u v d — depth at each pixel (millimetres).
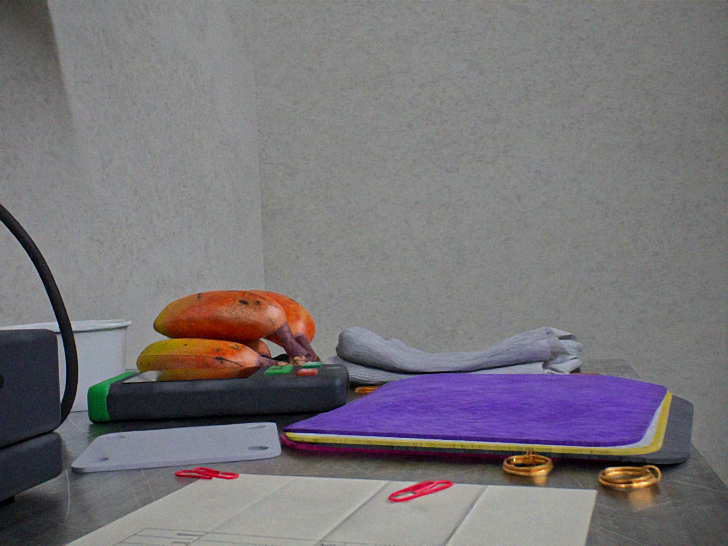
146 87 917
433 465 361
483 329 1189
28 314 692
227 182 1138
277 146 1258
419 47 1206
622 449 348
